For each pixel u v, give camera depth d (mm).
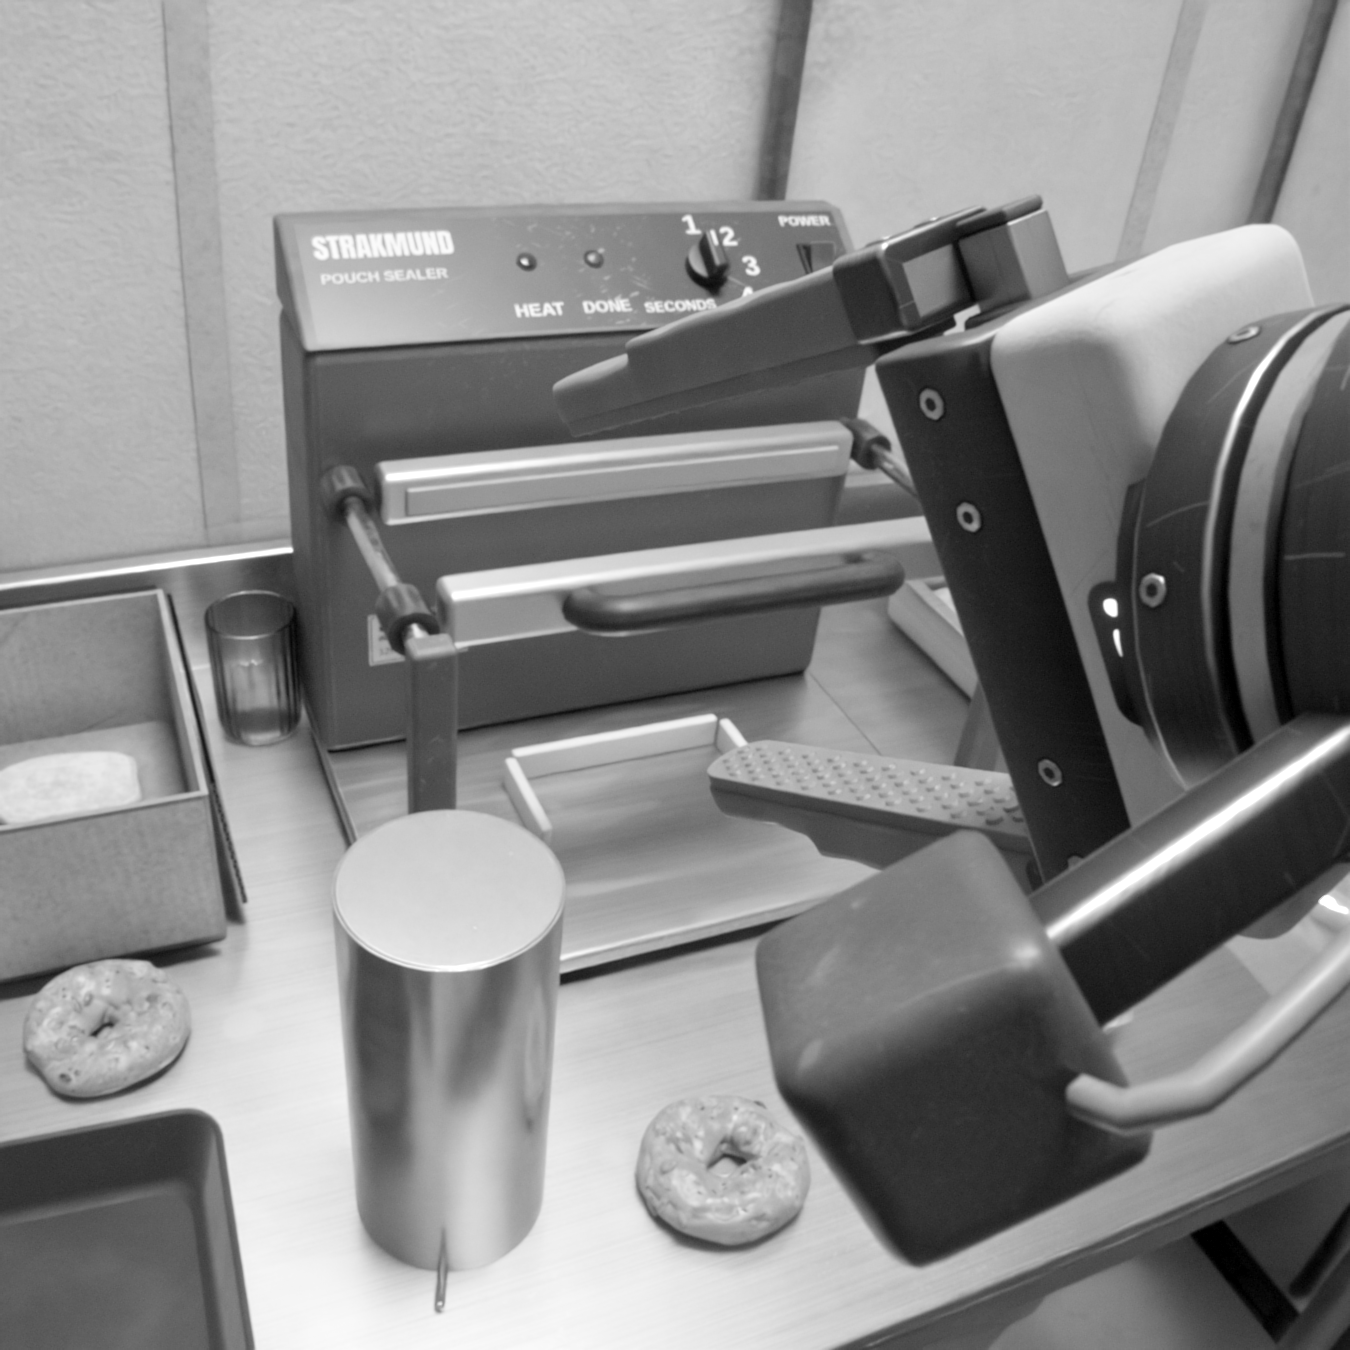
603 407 248
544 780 945
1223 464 130
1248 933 160
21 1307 608
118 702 961
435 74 895
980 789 228
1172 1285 1408
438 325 802
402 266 809
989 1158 100
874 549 780
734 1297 660
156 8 801
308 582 883
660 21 935
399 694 937
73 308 885
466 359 813
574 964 813
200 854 767
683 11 937
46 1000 733
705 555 743
